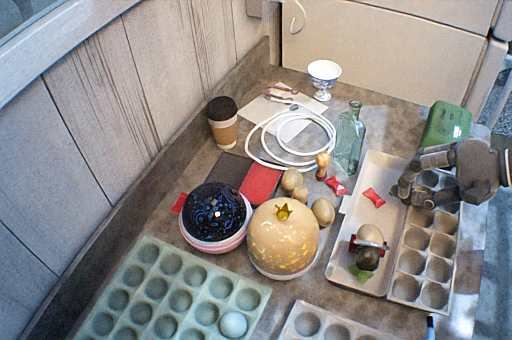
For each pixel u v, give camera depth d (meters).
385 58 0.915
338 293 0.573
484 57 0.791
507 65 2.607
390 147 0.788
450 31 0.782
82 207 0.510
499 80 2.484
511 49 2.830
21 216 0.398
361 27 0.880
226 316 0.494
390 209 0.677
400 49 0.877
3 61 0.303
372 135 0.812
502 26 0.710
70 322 0.511
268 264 0.525
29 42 0.327
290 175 0.676
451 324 0.528
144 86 0.567
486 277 1.467
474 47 0.780
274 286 0.582
